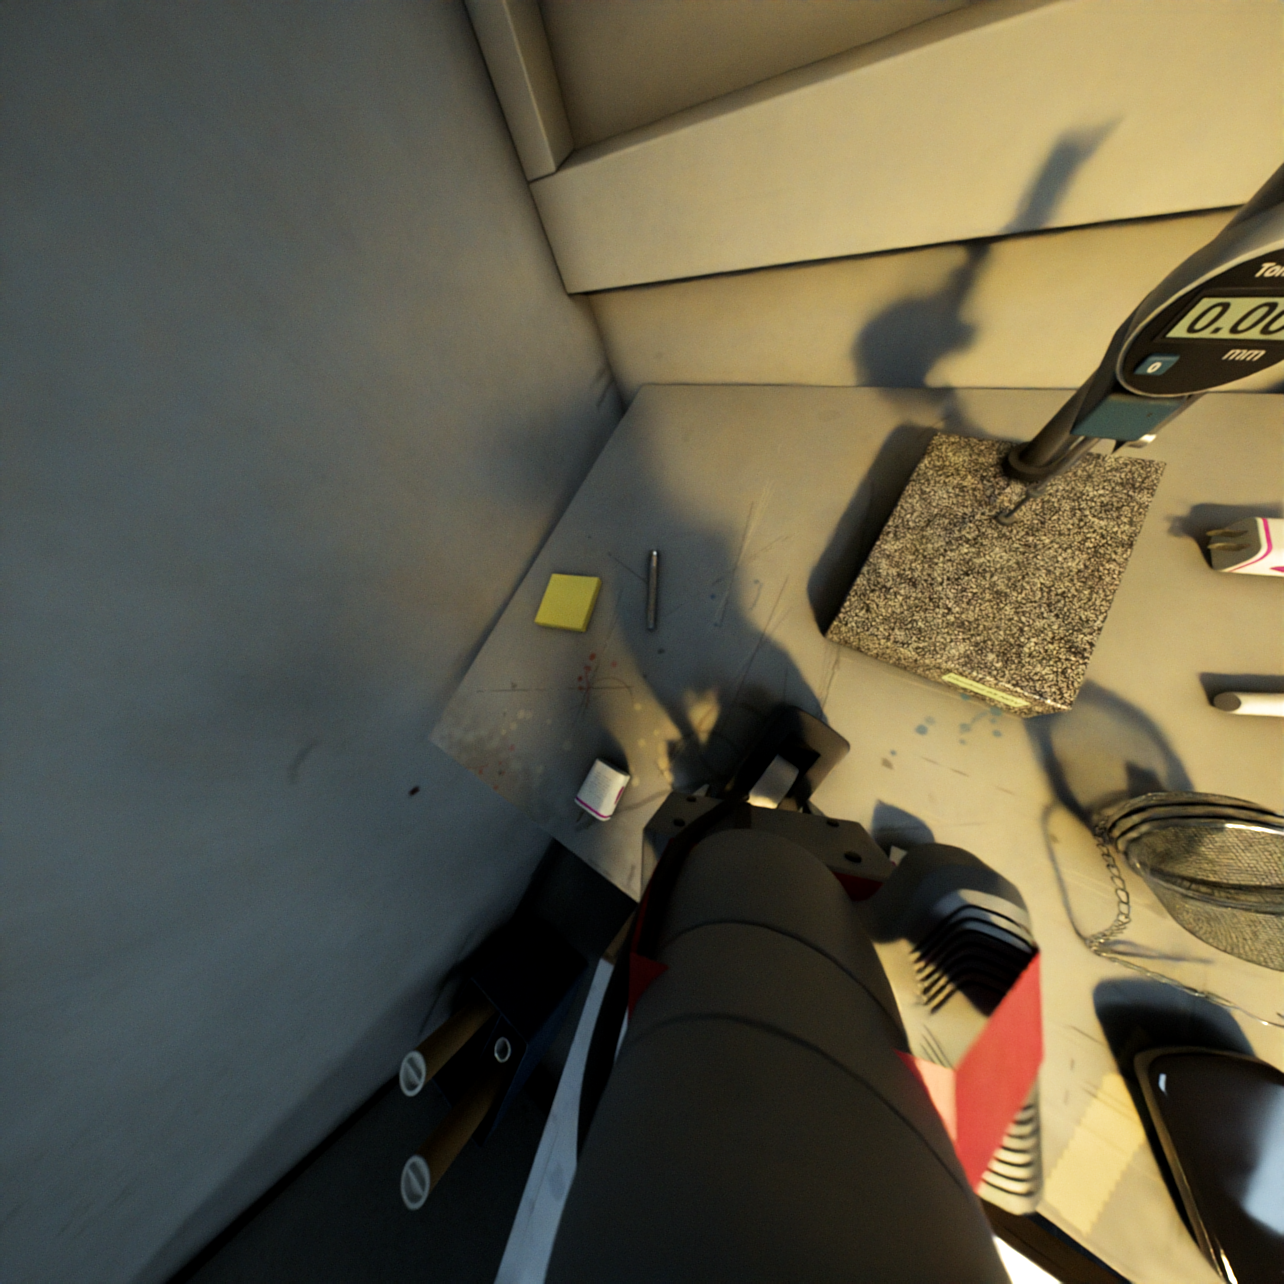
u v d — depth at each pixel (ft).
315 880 1.491
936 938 0.305
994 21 0.673
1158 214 0.770
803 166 0.930
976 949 0.293
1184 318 0.462
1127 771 0.748
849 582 1.078
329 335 0.952
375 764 1.546
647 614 1.239
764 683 1.048
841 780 0.901
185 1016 1.235
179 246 0.715
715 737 1.036
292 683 1.167
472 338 1.269
